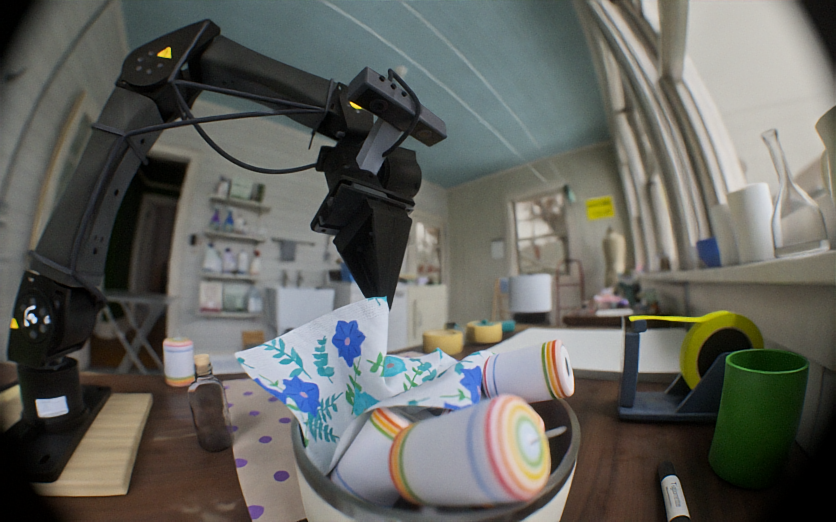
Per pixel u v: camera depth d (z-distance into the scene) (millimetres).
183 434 153
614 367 322
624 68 677
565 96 1966
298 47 1484
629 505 84
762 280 126
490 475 65
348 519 70
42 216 478
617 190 2470
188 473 108
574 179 2905
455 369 173
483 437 76
